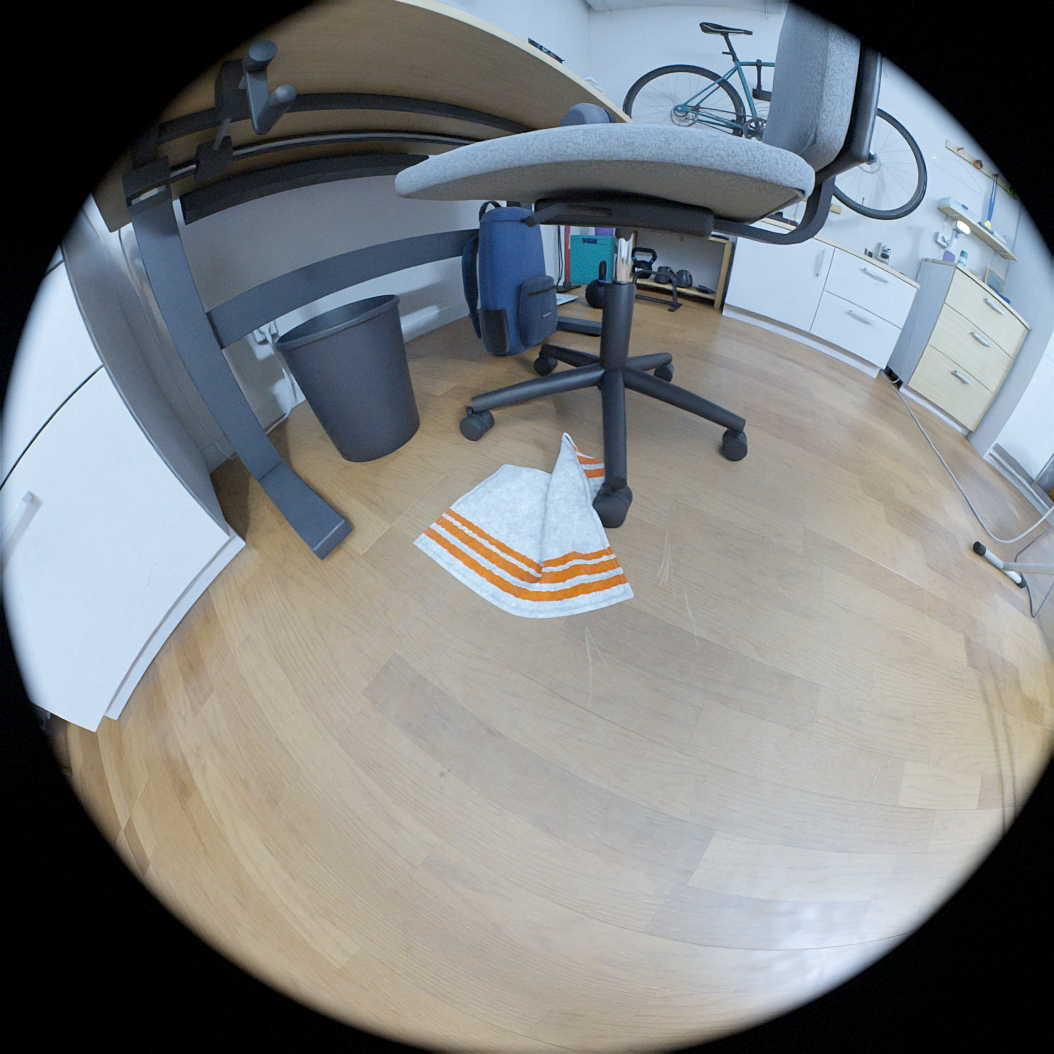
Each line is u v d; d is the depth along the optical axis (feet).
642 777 0.746
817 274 2.942
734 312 4.343
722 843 0.545
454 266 3.413
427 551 1.335
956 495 1.554
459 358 2.825
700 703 0.896
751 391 2.423
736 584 1.202
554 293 2.683
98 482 0.391
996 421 1.772
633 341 3.110
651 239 5.111
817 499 1.529
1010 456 1.669
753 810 0.603
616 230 1.137
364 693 0.911
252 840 0.390
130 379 0.550
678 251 5.033
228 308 0.976
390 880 0.458
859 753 0.621
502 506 1.504
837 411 2.346
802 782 0.623
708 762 0.753
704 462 1.734
